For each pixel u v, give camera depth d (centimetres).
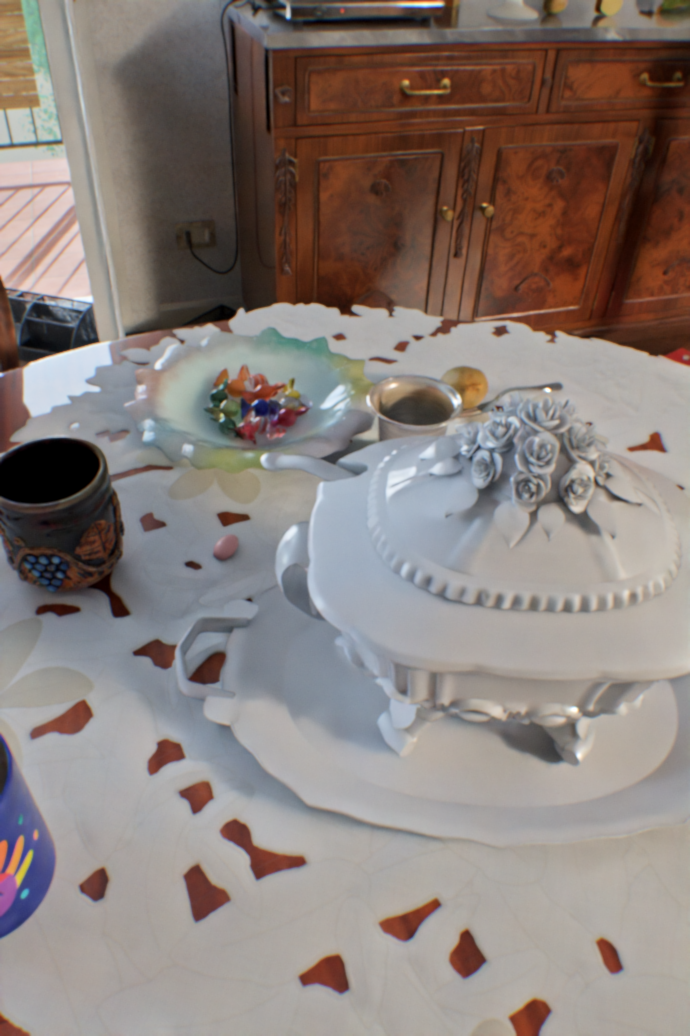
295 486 69.4
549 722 41.7
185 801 46.7
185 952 40.3
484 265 211.5
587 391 82.4
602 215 211.8
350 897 42.7
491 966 40.1
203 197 226.9
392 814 44.7
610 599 37.7
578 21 180.6
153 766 48.5
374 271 202.9
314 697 52.0
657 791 46.6
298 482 69.8
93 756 48.8
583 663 37.1
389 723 48.5
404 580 39.3
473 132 186.6
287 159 177.4
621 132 197.7
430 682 40.9
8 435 74.3
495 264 212.2
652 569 38.8
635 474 44.1
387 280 205.7
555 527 37.5
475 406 79.6
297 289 200.3
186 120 211.9
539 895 42.9
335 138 178.1
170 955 40.2
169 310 245.6
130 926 41.2
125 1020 37.8
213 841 44.9
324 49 165.0
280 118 171.7
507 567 37.9
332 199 187.0
